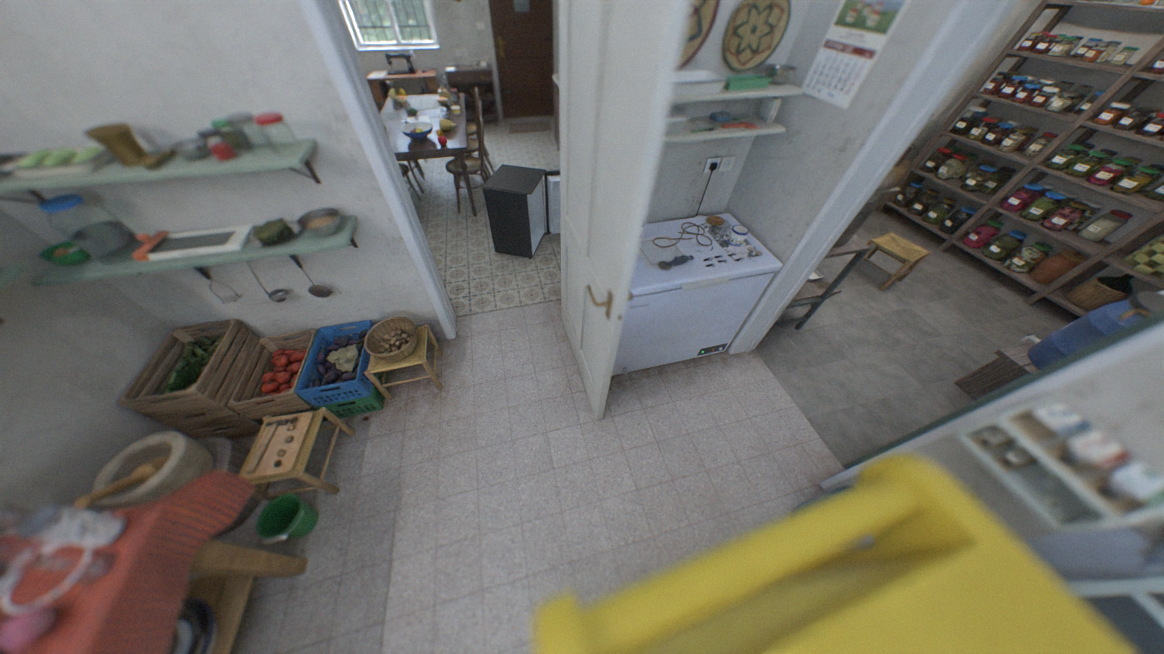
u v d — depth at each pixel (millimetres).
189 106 1163
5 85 1026
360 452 1840
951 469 1180
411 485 1729
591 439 1908
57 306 1349
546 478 1762
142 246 1319
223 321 1793
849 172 1353
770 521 1642
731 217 2010
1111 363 823
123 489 1322
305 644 1328
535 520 1630
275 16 1058
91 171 1089
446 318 2226
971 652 454
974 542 545
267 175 1374
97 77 1060
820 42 1381
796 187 1602
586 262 1509
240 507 1102
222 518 1053
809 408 2060
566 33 1183
